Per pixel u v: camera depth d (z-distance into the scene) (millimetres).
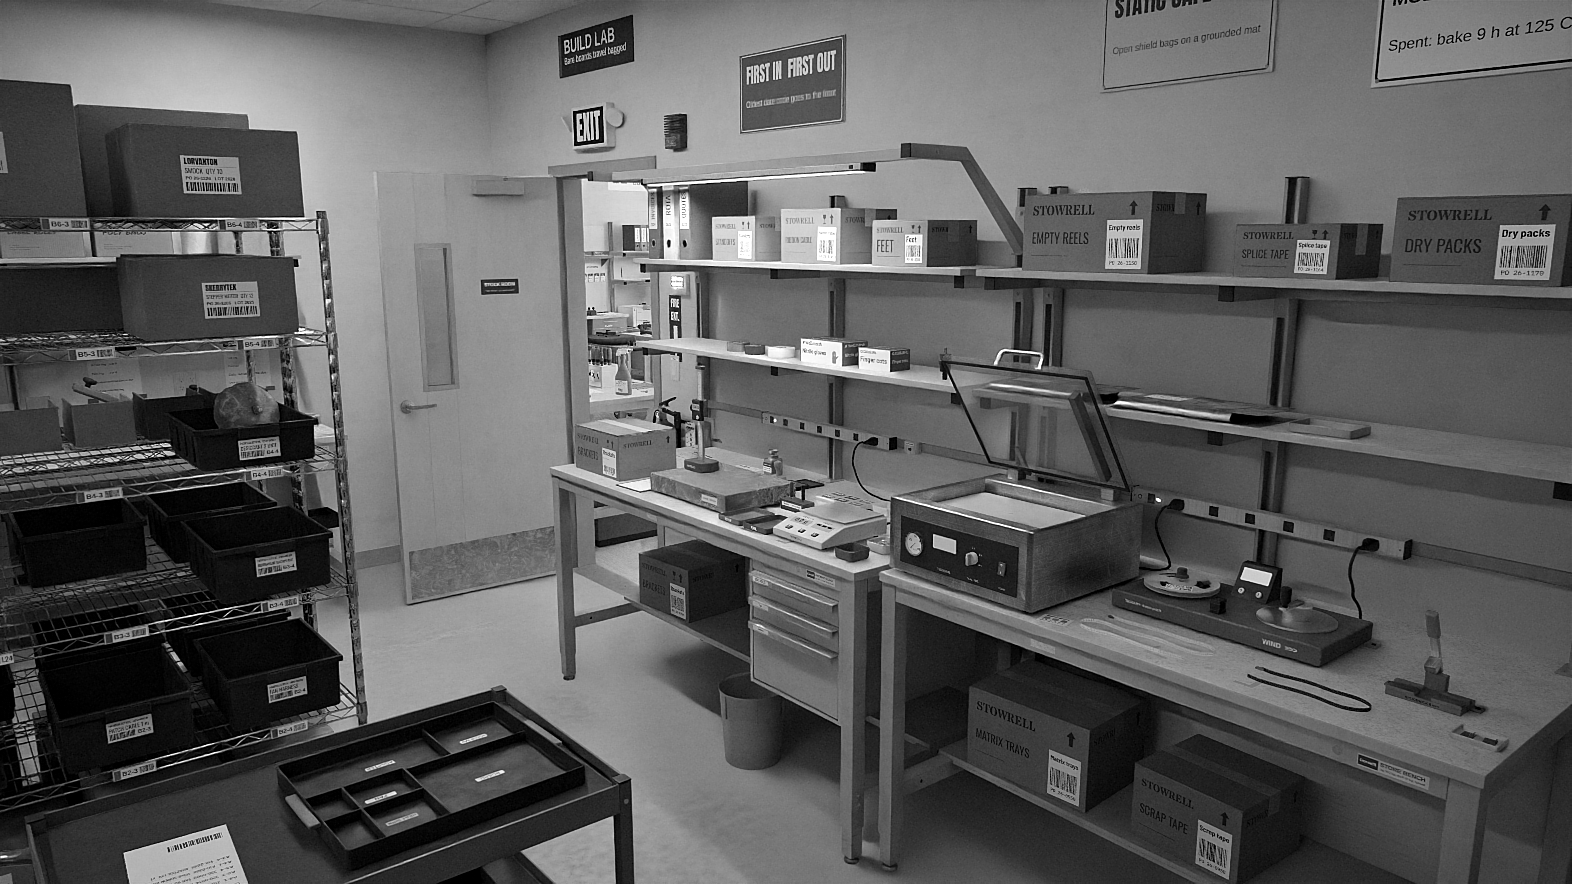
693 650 4831
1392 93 2492
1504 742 1972
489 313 5434
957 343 3608
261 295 2839
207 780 1861
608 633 5038
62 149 2514
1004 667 3544
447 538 5476
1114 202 2715
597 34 5091
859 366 3589
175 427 2968
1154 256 2680
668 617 4419
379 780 1838
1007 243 3397
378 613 5307
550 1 5133
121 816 1749
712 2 4398
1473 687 2238
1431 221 2171
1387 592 2637
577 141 5269
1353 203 2587
